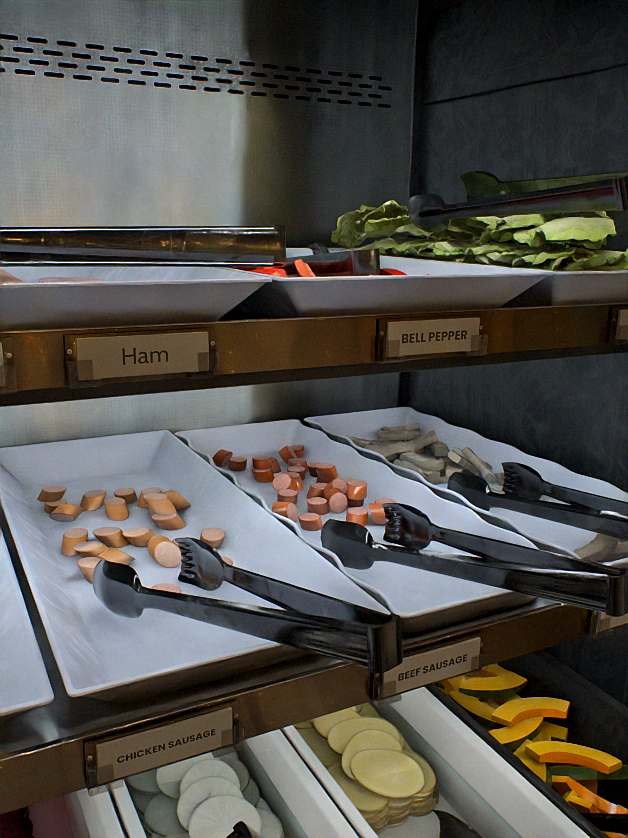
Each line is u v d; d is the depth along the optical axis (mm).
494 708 854
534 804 653
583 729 816
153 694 476
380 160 1039
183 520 753
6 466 845
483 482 760
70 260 571
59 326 448
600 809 713
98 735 432
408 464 865
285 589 522
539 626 579
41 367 444
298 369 559
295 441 984
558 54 826
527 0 858
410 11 1007
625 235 773
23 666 455
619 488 812
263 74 984
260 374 546
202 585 611
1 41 806
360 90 1002
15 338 434
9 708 406
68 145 859
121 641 537
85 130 863
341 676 503
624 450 801
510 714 795
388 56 1008
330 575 572
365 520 746
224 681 502
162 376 476
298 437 982
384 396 1132
